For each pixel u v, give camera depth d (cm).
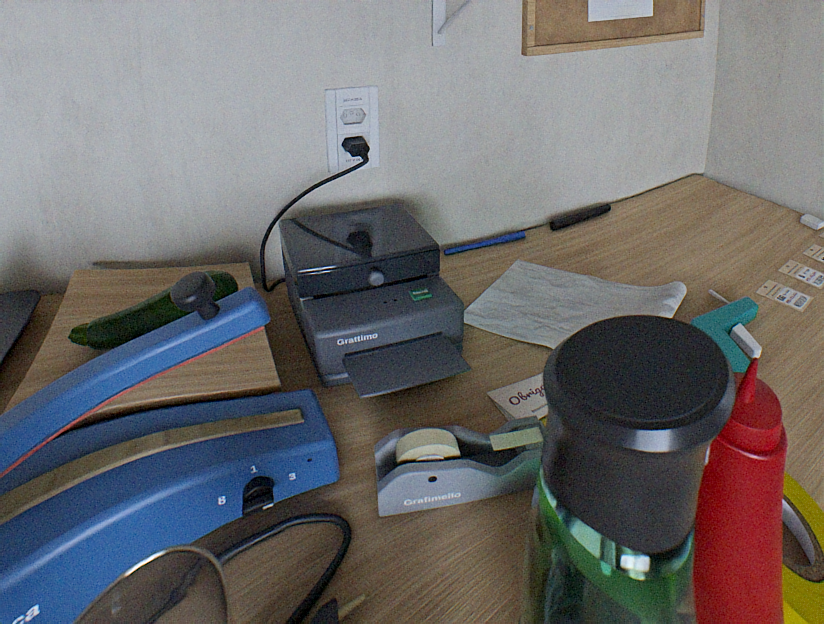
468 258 76.2
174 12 61.9
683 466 14.5
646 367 18.0
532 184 86.4
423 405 44.1
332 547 28.4
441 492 31.1
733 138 100.3
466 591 26.2
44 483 27.5
